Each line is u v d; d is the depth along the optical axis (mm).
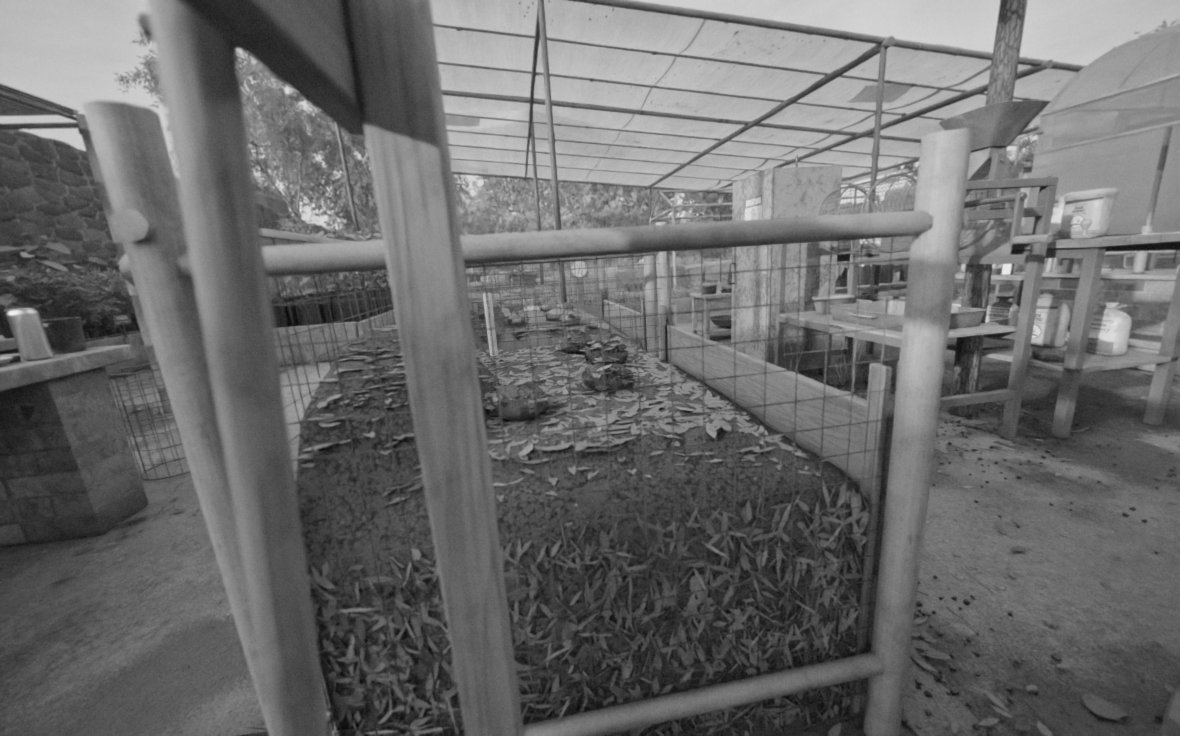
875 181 2174
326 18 258
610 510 635
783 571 709
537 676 677
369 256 470
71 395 1537
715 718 754
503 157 9879
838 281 4525
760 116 6657
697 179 11421
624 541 650
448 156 348
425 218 324
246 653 539
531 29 4496
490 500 400
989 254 1888
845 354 2768
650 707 678
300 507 591
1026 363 1794
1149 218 2817
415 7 296
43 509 1544
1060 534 1275
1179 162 3799
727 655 726
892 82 5405
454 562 388
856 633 763
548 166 10646
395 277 330
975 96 5715
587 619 655
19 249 4630
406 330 339
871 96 5733
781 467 713
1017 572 1142
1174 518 1310
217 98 220
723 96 6051
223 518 496
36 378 1385
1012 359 1818
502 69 5482
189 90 213
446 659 629
